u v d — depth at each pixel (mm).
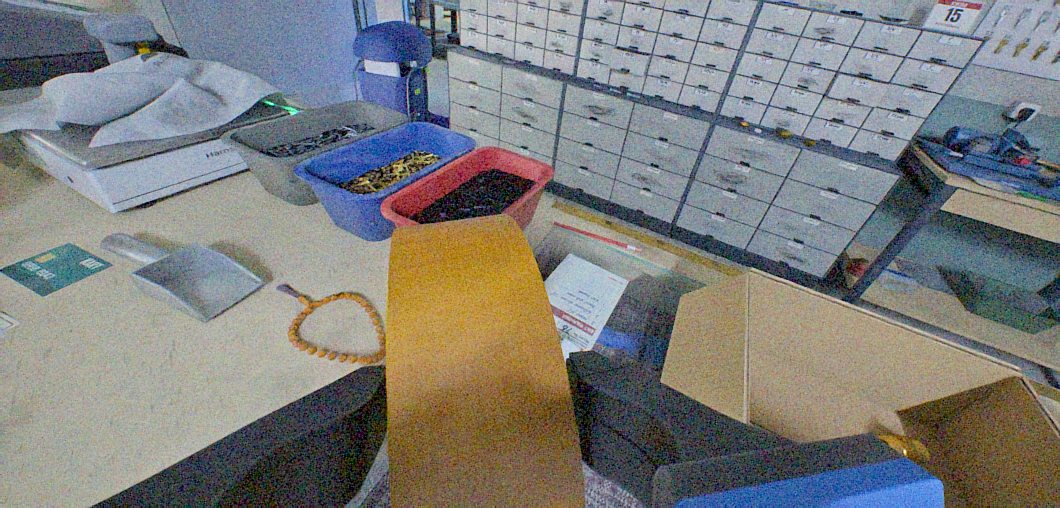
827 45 1453
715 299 408
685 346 377
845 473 53
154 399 325
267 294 432
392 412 79
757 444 72
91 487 272
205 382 343
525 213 560
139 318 385
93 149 462
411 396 81
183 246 473
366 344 398
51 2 834
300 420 75
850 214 1599
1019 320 1513
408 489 75
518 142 2169
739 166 1699
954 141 1405
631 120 1814
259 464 64
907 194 1770
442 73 4045
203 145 548
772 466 54
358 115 711
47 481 271
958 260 1811
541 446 86
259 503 64
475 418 83
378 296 453
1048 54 1366
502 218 140
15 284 396
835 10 1566
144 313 390
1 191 506
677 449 71
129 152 473
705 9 1550
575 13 1800
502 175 615
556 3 1816
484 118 2190
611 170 1995
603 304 496
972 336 1469
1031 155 1256
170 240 478
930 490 53
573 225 637
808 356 431
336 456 76
